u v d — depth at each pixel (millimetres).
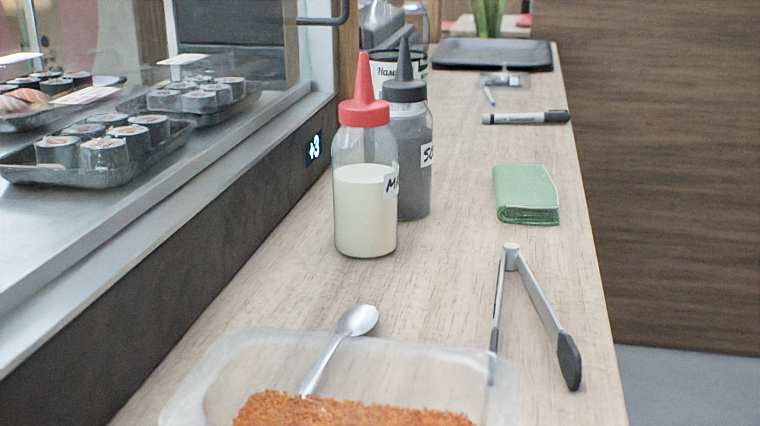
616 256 2150
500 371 507
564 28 1947
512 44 1846
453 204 813
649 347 2235
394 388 489
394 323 569
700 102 1948
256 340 546
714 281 2120
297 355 527
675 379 2077
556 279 640
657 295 2169
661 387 2041
